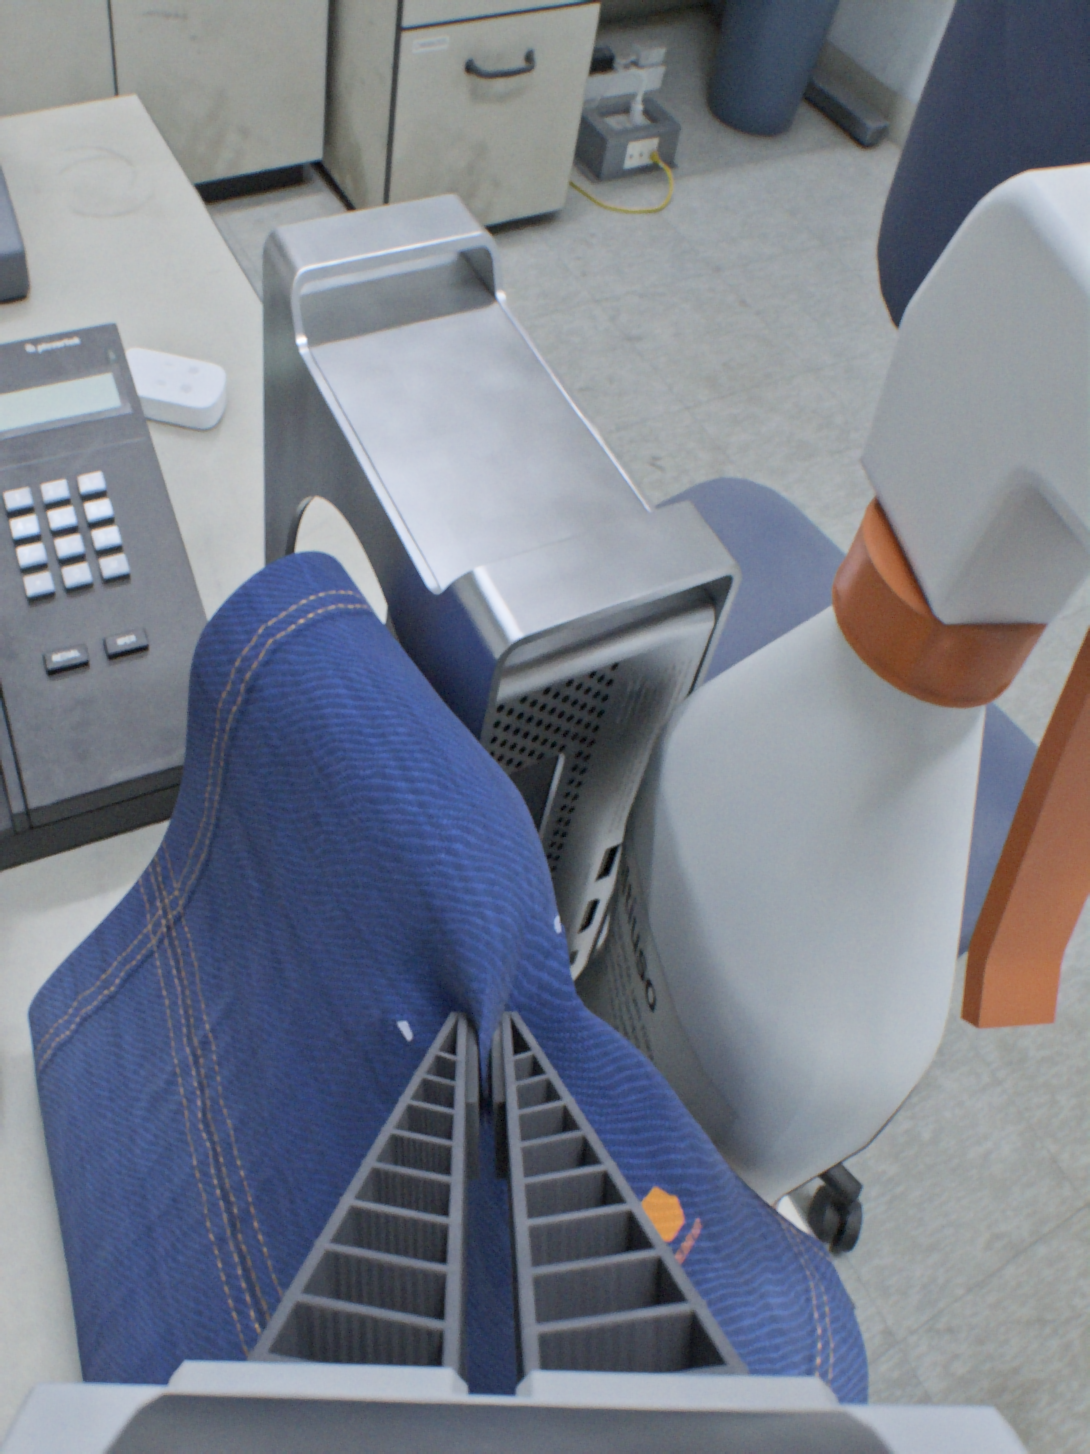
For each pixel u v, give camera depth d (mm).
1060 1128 1237
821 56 2603
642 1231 127
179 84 1894
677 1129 202
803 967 203
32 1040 347
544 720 250
